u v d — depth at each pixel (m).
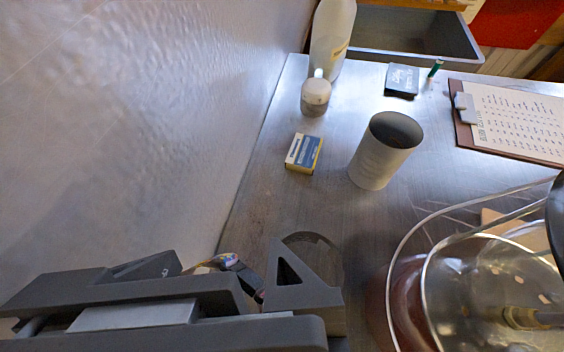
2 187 0.080
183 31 0.162
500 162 0.401
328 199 0.361
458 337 0.154
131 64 0.124
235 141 0.317
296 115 0.471
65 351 0.058
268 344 0.052
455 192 0.367
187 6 0.162
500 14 1.144
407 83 0.511
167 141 0.167
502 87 0.514
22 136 0.083
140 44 0.127
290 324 0.055
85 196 0.112
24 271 0.092
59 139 0.095
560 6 1.073
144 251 0.164
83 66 0.099
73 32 0.093
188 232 0.227
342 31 0.432
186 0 0.159
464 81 0.524
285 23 0.503
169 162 0.174
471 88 0.510
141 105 0.136
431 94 0.508
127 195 0.138
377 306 0.243
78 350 0.058
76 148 0.103
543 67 1.275
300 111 0.478
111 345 0.058
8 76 0.076
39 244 0.095
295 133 0.442
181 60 0.166
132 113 0.131
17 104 0.080
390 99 0.499
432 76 0.533
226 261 0.118
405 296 0.210
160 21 0.139
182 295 0.070
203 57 0.195
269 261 0.109
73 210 0.107
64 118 0.096
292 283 0.111
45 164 0.092
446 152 0.414
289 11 0.523
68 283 0.082
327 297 0.086
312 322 0.055
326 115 0.471
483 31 1.218
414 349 0.194
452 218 0.342
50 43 0.086
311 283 0.093
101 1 0.102
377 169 0.323
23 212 0.088
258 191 0.370
